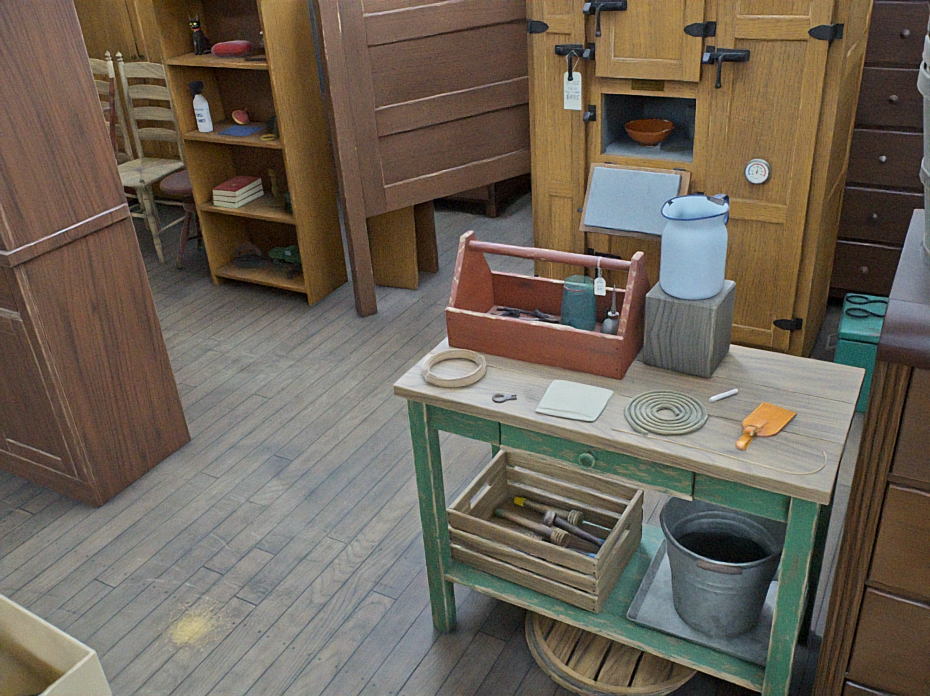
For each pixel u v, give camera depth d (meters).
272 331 3.813
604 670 2.060
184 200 4.402
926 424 1.324
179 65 3.829
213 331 3.852
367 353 3.580
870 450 1.389
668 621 1.968
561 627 2.185
